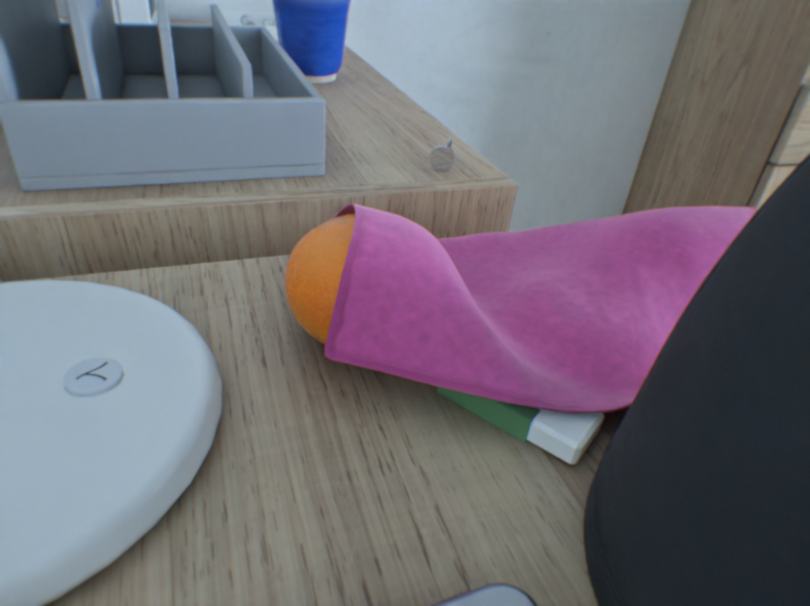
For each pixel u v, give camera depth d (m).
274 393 0.217
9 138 0.322
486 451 0.201
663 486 0.133
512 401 0.198
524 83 1.065
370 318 0.206
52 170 0.338
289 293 0.224
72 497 0.155
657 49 1.116
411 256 0.215
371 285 0.207
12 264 0.326
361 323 0.206
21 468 0.161
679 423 0.130
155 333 0.215
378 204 0.380
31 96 0.366
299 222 0.369
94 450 0.168
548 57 1.051
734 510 0.113
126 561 0.159
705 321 0.131
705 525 0.120
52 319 0.216
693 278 0.268
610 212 1.311
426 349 0.205
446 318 0.209
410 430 0.207
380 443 0.201
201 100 0.345
